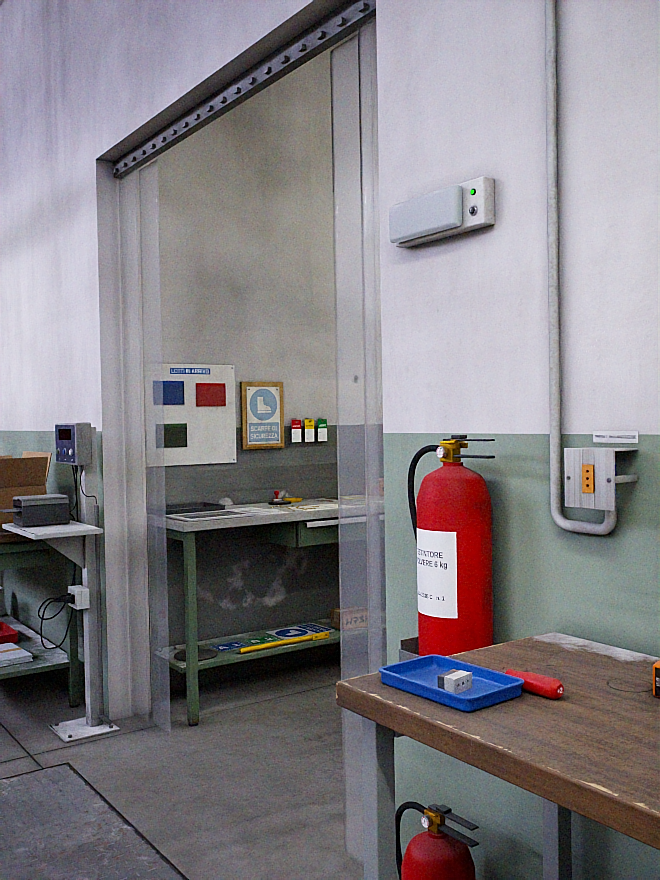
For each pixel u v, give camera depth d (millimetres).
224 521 3828
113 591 3876
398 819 1980
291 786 3149
